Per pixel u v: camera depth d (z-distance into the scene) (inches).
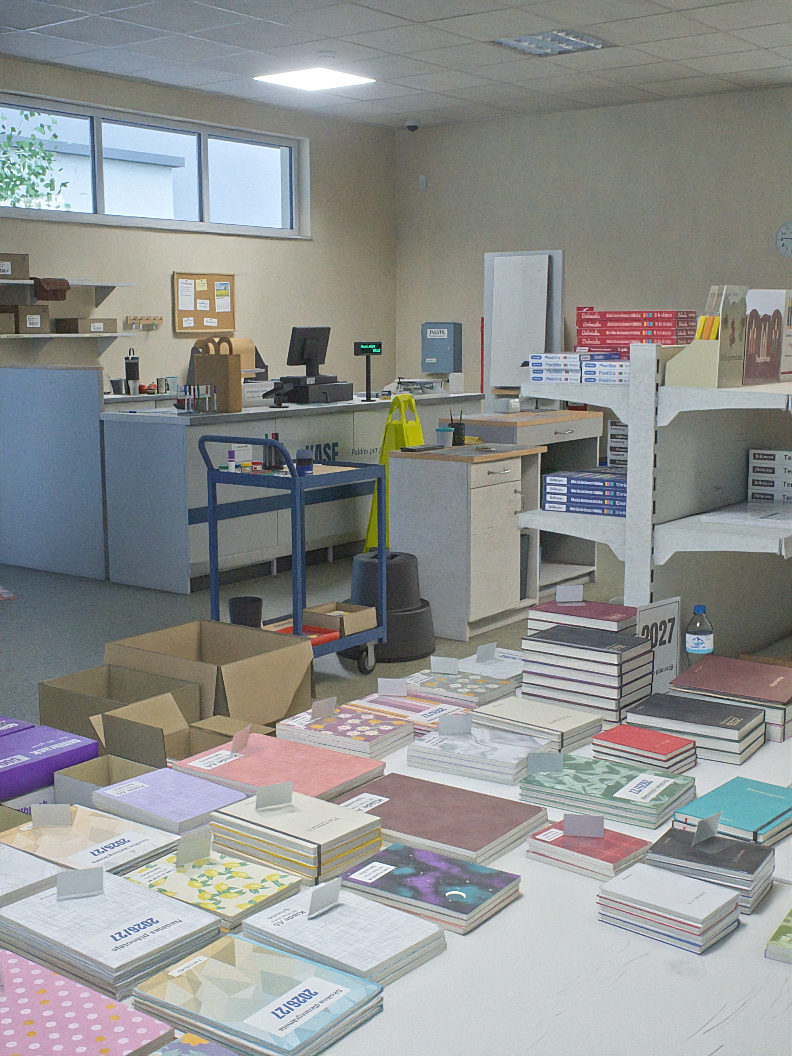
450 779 90.19
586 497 119.40
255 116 382.63
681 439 115.18
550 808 84.73
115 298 347.55
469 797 83.64
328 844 73.68
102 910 66.49
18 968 61.38
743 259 369.72
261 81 346.44
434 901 68.64
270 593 266.19
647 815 81.23
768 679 101.96
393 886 70.49
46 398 283.91
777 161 360.47
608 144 389.80
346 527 302.65
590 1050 56.72
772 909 70.24
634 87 357.15
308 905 68.23
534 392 117.73
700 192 374.73
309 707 169.66
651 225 384.94
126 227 348.29
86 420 277.01
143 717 146.44
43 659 214.57
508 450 229.73
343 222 418.23
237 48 304.28
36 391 285.63
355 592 215.24
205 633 179.82
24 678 203.11
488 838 76.99
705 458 119.56
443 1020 59.21
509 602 233.91
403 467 228.64
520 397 119.11
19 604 256.75
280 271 397.11
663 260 384.11
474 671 113.06
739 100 364.60
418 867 72.93
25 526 293.97
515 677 112.19
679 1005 60.42
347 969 62.02
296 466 189.14
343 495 300.34
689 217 377.66
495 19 276.61
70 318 327.82
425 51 308.93
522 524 120.28
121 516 274.28
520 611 240.95
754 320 112.66
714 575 123.59
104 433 274.13
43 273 328.57
